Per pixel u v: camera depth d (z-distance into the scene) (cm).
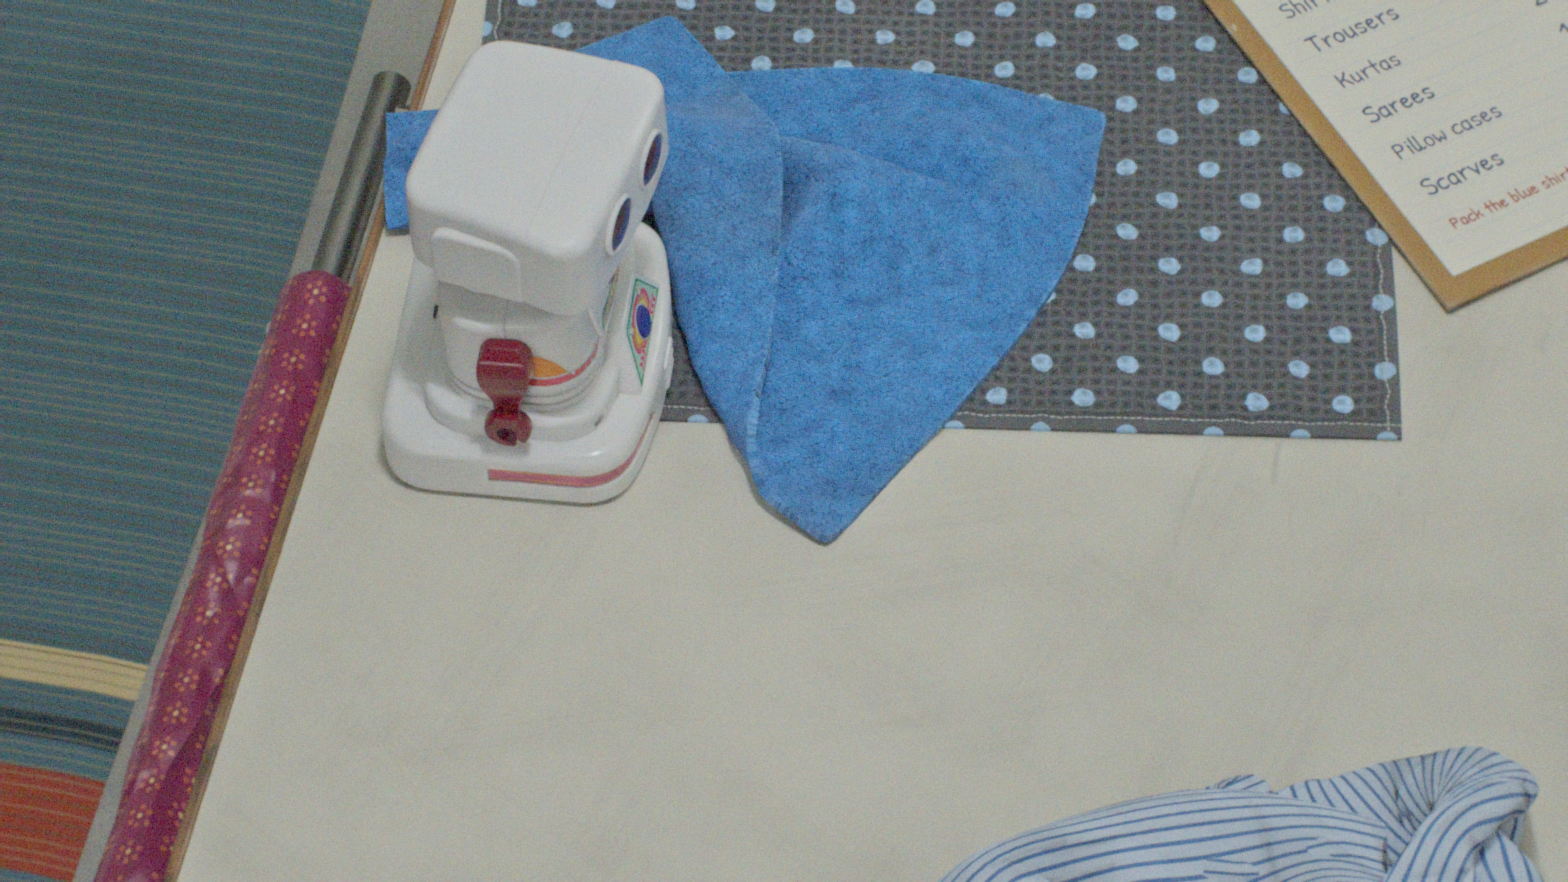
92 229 297.4
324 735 187.0
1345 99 204.5
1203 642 188.7
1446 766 177.4
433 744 186.6
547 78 185.4
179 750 196.8
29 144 301.7
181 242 296.6
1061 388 196.2
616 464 191.6
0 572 281.7
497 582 191.2
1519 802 175.4
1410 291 199.2
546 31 208.7
